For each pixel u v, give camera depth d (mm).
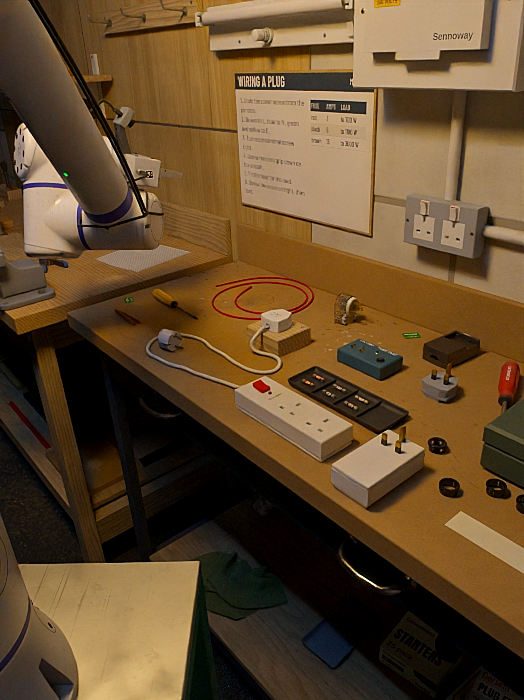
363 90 1064
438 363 980
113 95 1800
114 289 1382
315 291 1313
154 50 1549
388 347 1054
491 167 929
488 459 725
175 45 1469
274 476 794
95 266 1541
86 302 1345
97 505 1700
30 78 679
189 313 1216
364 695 1200
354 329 1127
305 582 1470
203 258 1560
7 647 468
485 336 1021
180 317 1214
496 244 967
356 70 969
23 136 970
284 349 1038
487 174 939
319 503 729
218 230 1561
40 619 546
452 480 708
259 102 1291
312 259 1308
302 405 832
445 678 1198
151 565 698
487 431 712
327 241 1279
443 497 698
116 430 1391
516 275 957
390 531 653
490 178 937
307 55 1147
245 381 967
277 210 1365
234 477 1954
